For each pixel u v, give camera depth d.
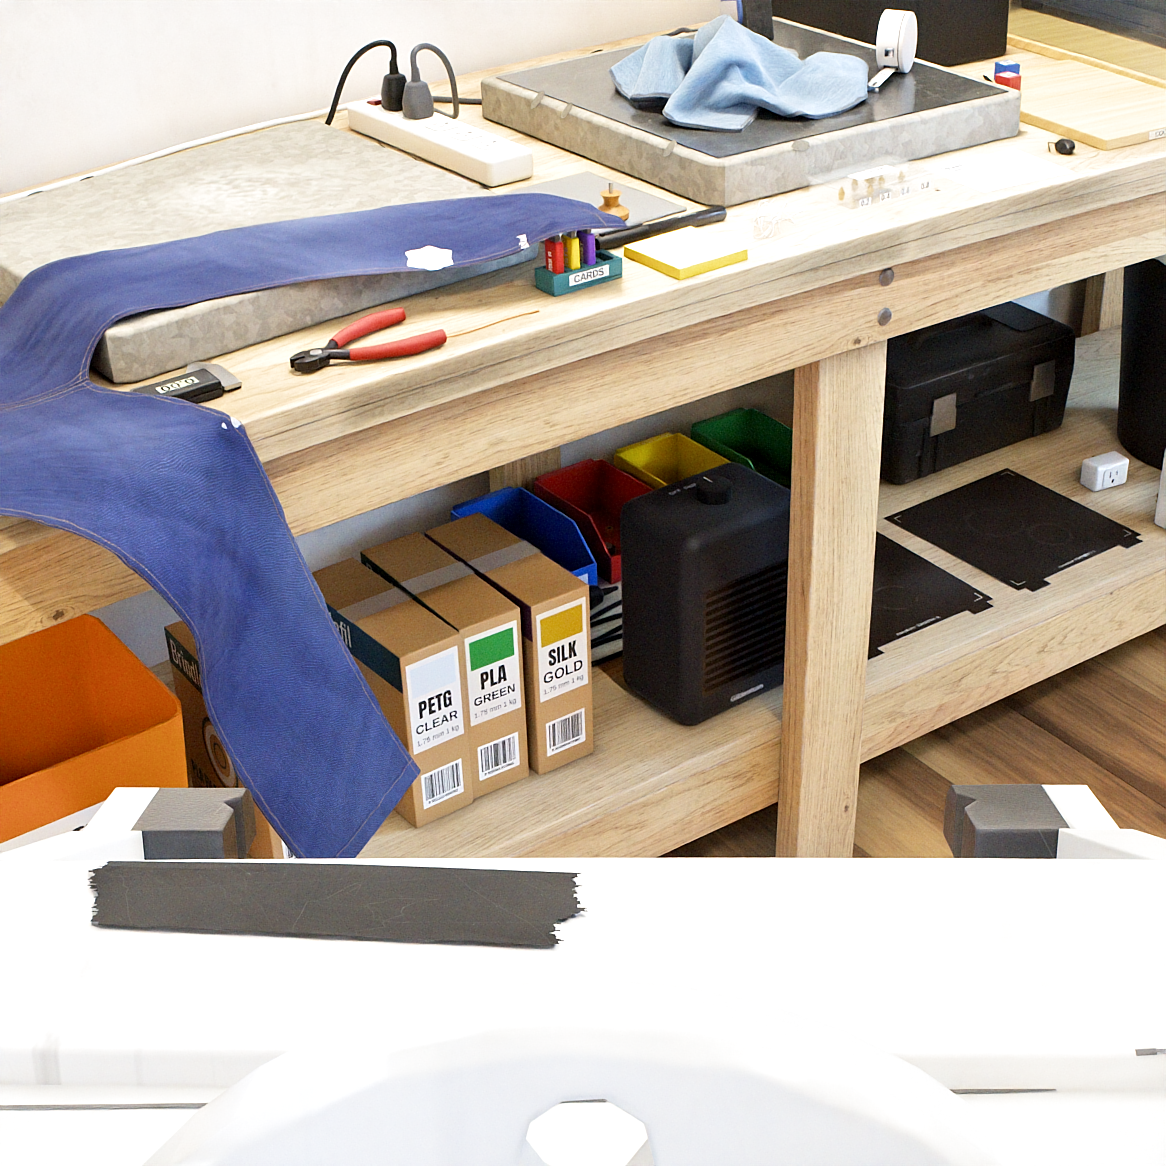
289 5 1.936
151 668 2.240
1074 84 1.890
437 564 1.956
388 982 0.129
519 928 0.136
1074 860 0.147
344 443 1.478
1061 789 0.190
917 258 1.643
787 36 1.958
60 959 0.135
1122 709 2.408
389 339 1.480
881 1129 0.089
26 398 1.443
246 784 1.535
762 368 1.661
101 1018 0.126
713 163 1.638
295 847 1.610
